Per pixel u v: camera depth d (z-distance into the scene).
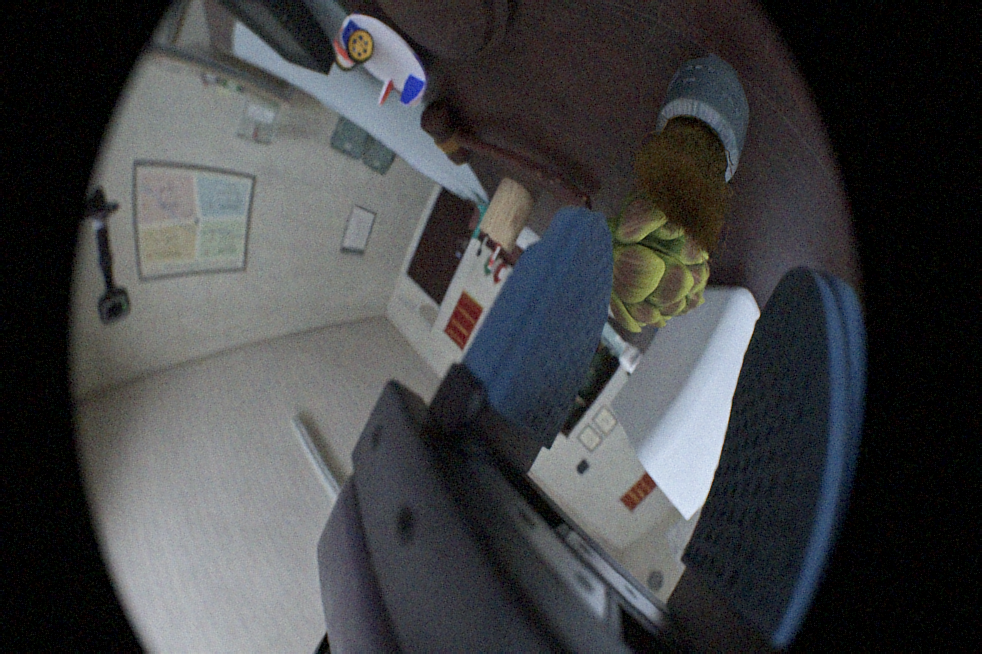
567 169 0.183
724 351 0.075
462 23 0.064
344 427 2.026
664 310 0.097
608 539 2.993
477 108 0.185
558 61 0.076
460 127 0.243
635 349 0.647
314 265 2.143
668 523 2.243
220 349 1.293
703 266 0.069
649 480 2.536
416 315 3.946
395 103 0.274
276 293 1.797
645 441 0.120
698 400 0.089
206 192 0.640
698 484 0.090
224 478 0.817
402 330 4.090
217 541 0.532
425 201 3.331
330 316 2.834
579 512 3.192
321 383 2.175
